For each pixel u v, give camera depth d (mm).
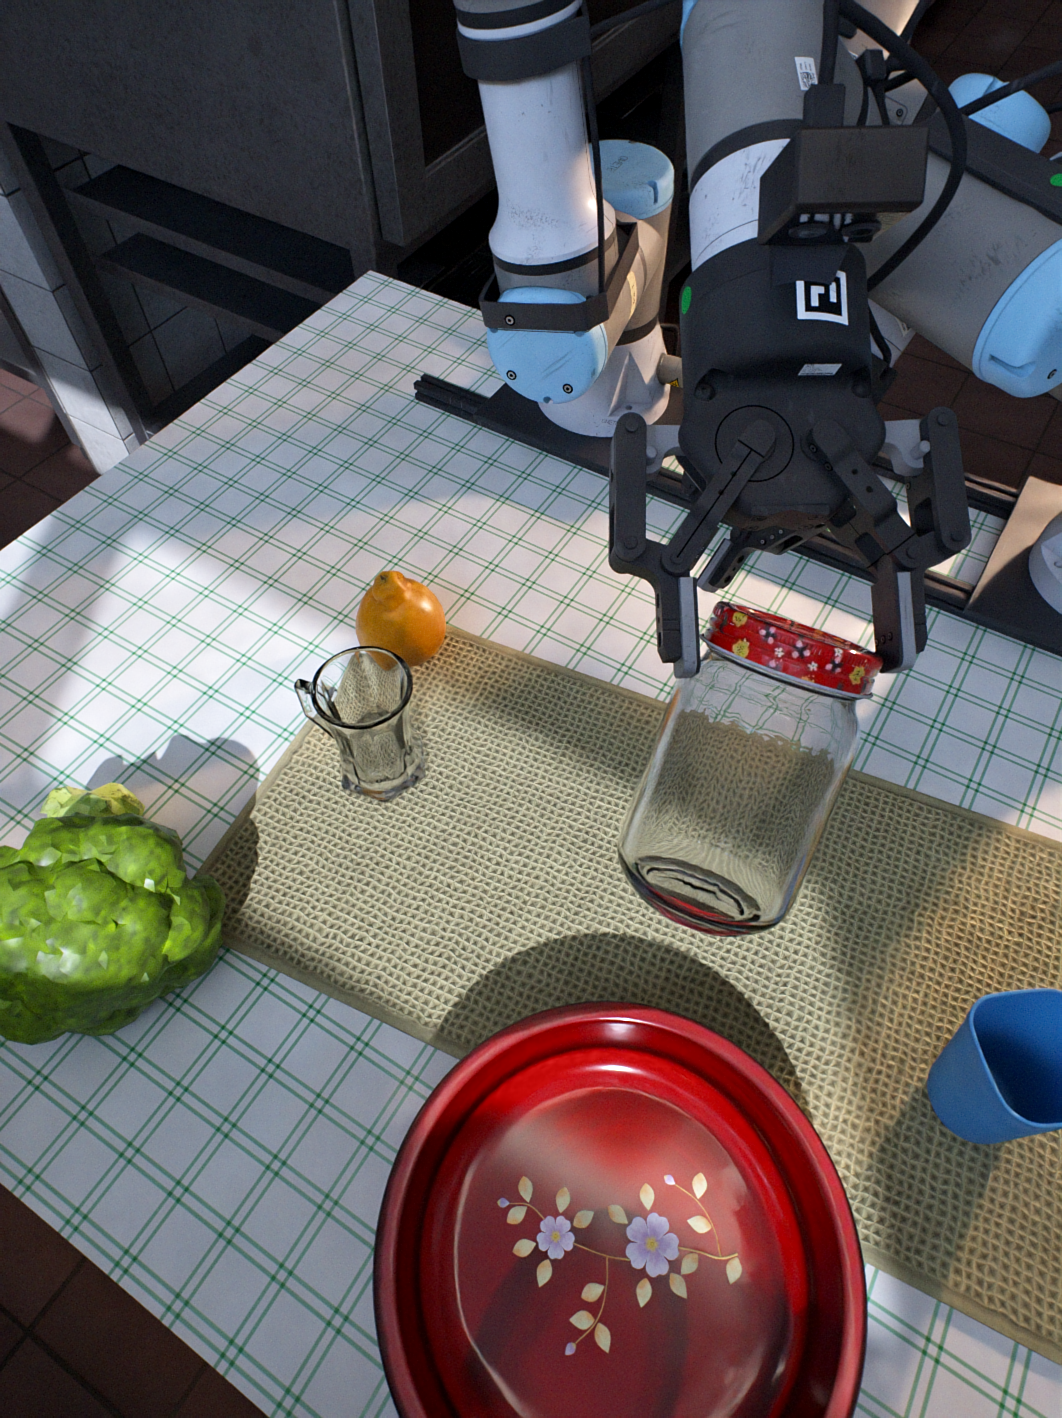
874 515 357
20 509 1893
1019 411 2055
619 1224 493
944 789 664
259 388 934
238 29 976
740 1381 457
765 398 367
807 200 291
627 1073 533
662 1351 463
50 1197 519
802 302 344
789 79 361
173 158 1162
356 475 860
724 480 356
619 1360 461
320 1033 567
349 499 841
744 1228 492
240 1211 513
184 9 996
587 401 826
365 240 1085
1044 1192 515
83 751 686
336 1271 497
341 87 957
